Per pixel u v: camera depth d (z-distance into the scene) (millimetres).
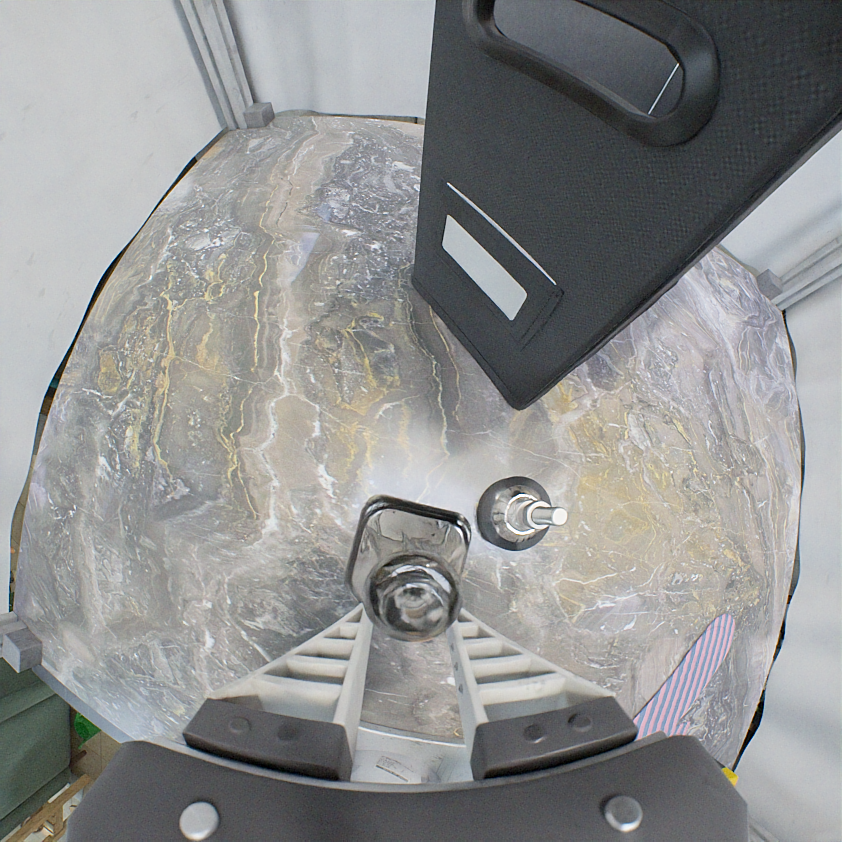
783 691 201
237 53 260
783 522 287
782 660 229
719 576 269
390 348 303
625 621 257
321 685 63
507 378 275
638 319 330
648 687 239
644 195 85
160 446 270
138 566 242
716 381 322
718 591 265
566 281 153
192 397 283
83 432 265
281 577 254
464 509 276
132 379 282
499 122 111
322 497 271
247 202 340
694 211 72
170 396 281
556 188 117
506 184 139
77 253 253
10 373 207
